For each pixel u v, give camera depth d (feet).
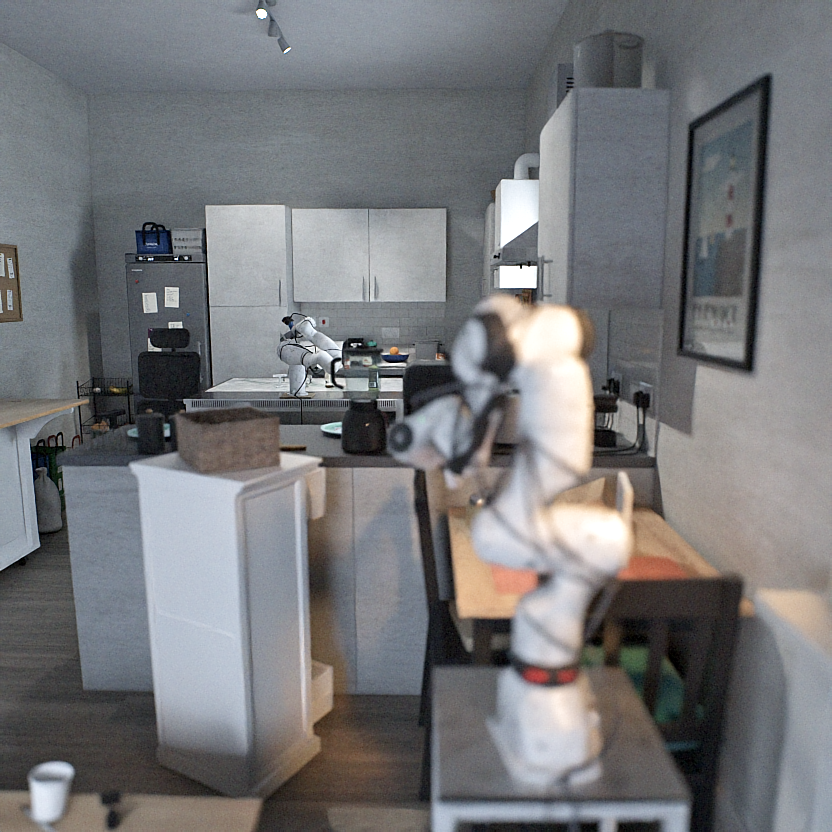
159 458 7.005
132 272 17.423
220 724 6.738
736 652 5.959
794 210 5.023
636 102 7.545
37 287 16.403
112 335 19.719
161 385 17.012
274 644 6.853
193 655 6.782
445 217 18.081
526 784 3.467
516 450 3.570
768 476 5.429
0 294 14.868
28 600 11.221
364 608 8.441
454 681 4.424
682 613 4.532
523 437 3.540
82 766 7.211
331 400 13.822
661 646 4.622
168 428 9.603
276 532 6.750
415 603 8.426
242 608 6.376
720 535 6.322
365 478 8.179
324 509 7.527
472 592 5.710
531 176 17.678
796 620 3.614
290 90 18.622
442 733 3.887
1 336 14.982
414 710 8.295
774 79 5.281
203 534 6.462
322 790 6.912
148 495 6.764
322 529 8.283
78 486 8.221
